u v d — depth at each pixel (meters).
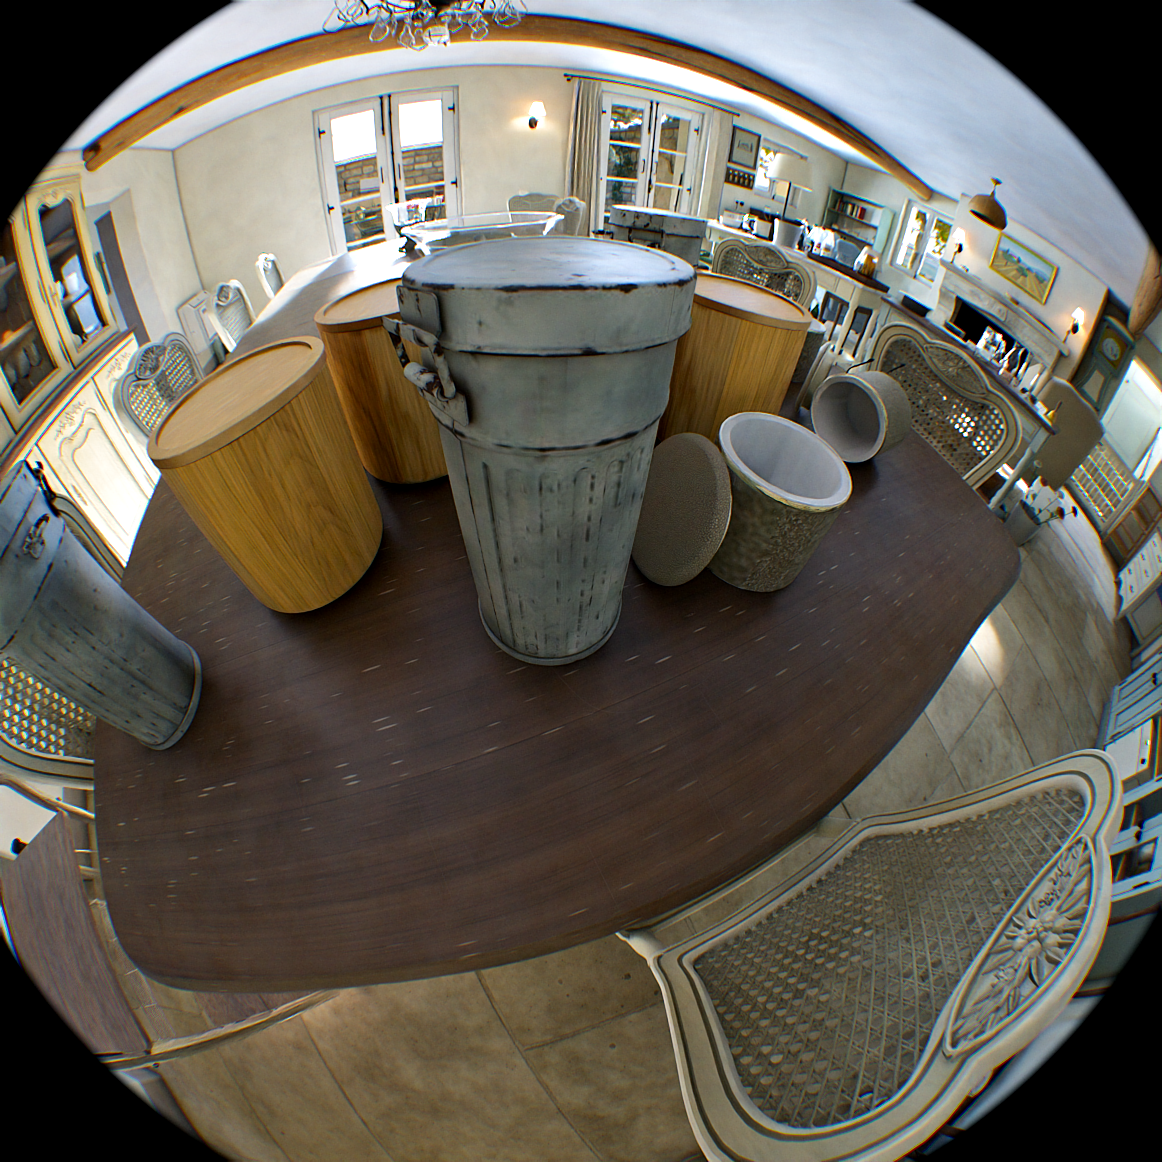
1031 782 0.184
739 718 0.297
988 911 0.118
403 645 0.323
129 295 1.395
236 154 1.250
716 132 2.488
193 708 0.262
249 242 2.046
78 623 0.140
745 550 0.331
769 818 0.250
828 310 2.724
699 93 2.038
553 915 0.213
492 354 0.121
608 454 0.169
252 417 0.185
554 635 0.287
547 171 2.709
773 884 0.775
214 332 2.172
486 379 0.134
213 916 0.164
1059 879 0.074
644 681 0.314
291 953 0.167
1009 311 1.855
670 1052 0.513
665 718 0.297
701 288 0.343
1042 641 1.175
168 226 1.243
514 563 0.222
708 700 0.306
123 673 0.184
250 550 0.247
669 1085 0.444
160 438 0.187
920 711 0.301
